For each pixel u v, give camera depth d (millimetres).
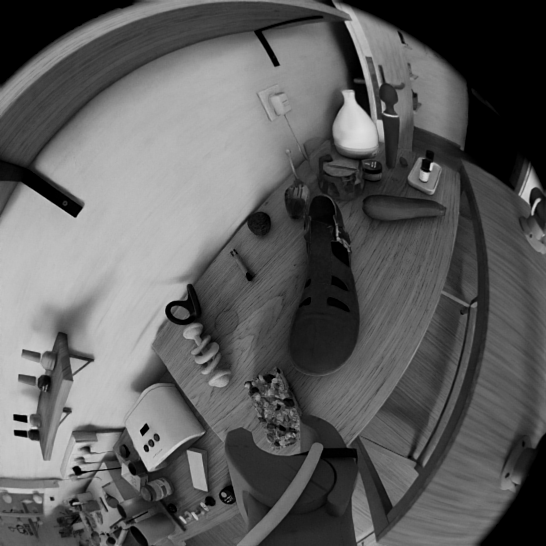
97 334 354
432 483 116
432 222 235
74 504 458
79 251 249
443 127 644
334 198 346
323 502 68
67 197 184
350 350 235
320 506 67
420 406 694
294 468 95
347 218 326
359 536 522
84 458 429
